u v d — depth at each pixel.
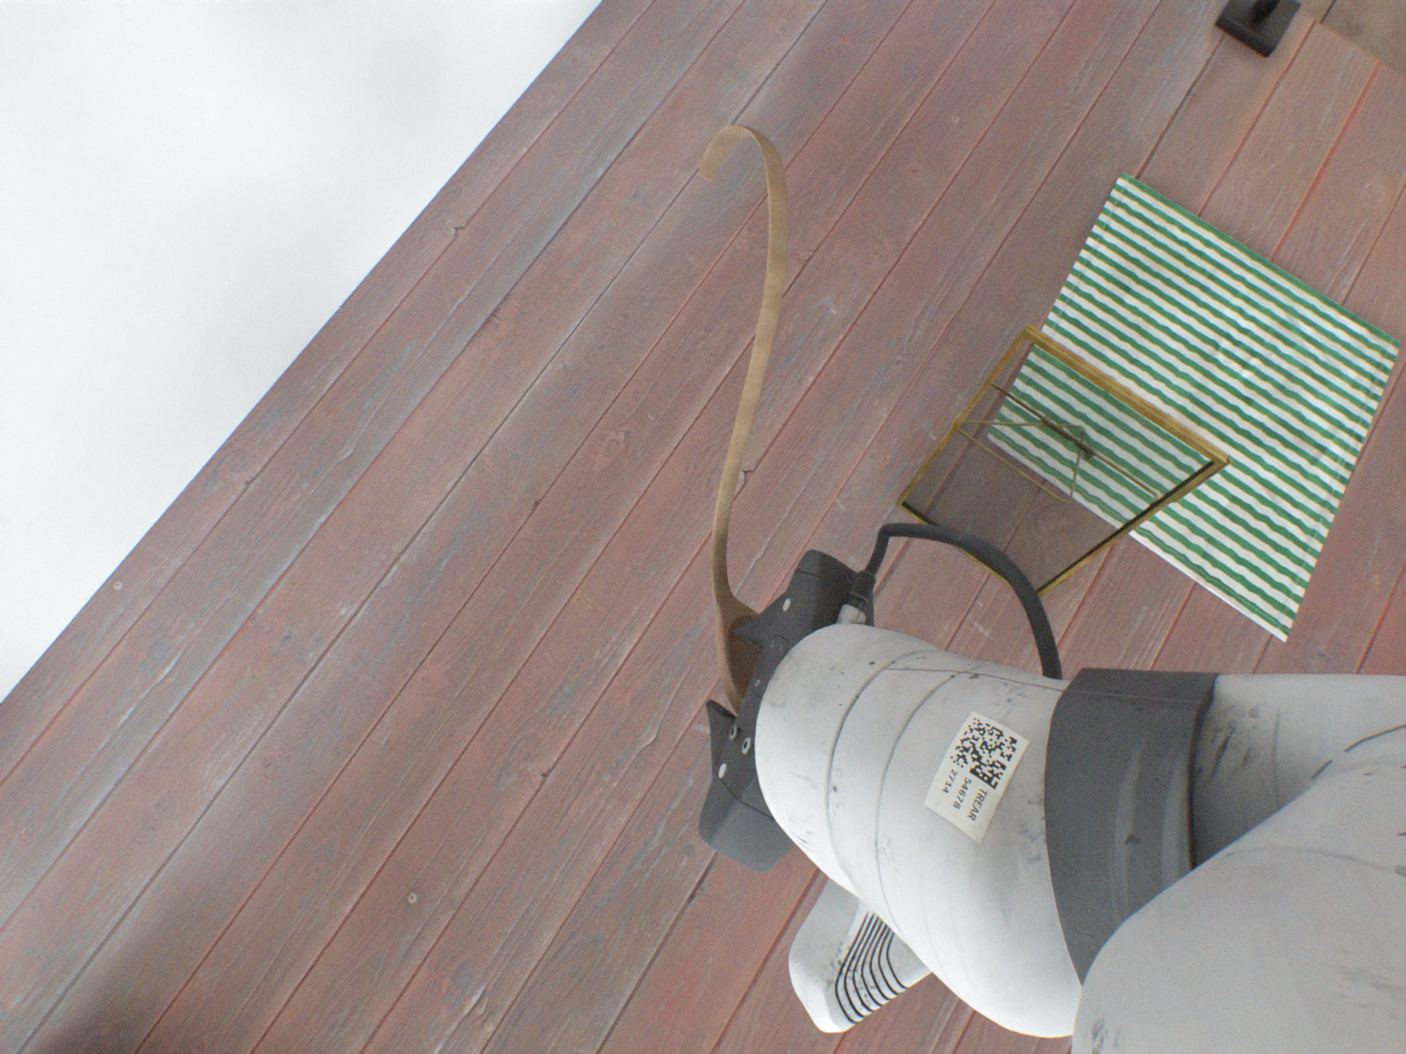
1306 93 0.631
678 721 0.514
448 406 0.568
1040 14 0.651
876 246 0.599
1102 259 0.594
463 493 0.552
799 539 0.543
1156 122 0.625
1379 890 0.070
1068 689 0.141
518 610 0.532
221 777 0.506
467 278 0.594
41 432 0.435
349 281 0.581
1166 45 0.643
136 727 0.514
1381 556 0.538
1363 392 0.567
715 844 0.270
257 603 0.534
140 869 0.493
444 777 0.506
